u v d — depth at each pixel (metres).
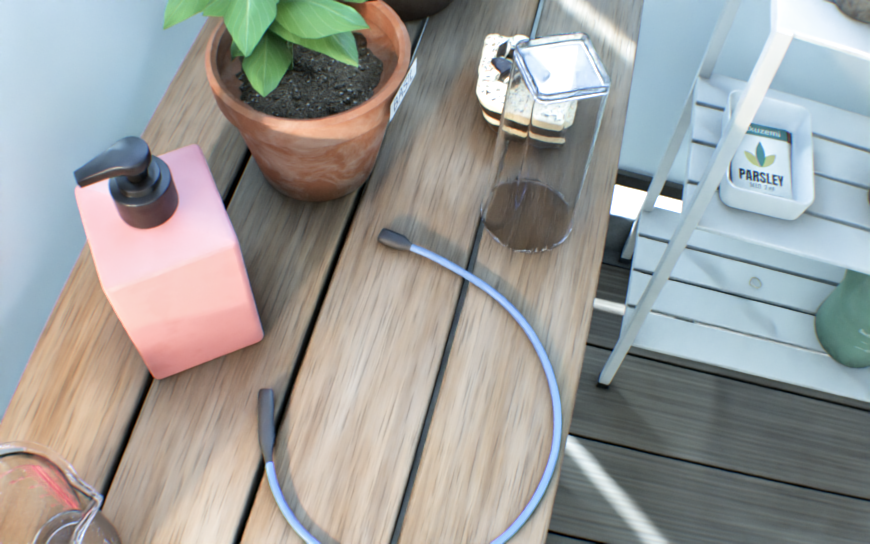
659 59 1.144
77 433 0.551
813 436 1.351
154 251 0.471
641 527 1.273
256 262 0.618
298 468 0.548
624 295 1.465
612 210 1.426
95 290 0.602
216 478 0.542
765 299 1.288
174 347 0.542
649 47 1.131
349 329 0.596
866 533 1.272
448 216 0.643
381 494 0.542
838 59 1.051
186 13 0.487
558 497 1.293
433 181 0.658
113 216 0.479
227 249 0.480
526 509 0.536
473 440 0.562
